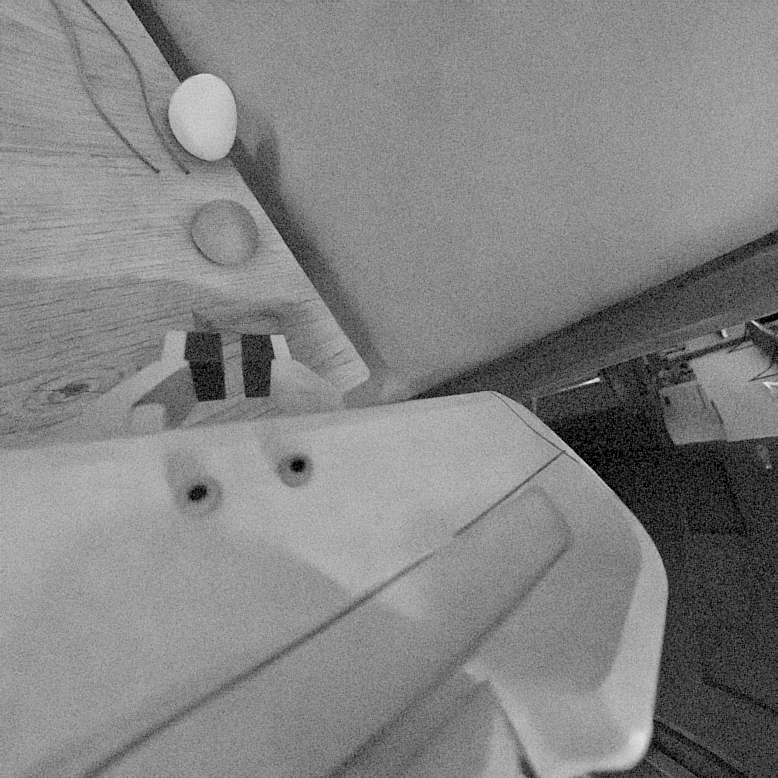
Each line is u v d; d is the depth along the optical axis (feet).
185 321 0.471
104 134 0.469
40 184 0.384
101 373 0.374
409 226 0.537
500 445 0.242
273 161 0.700
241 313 0.524
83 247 0.402
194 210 0.544
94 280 0.400
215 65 0.652
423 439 0.208
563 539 0.195
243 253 0.504
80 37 0.494
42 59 0.438
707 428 3.147
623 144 0.284
